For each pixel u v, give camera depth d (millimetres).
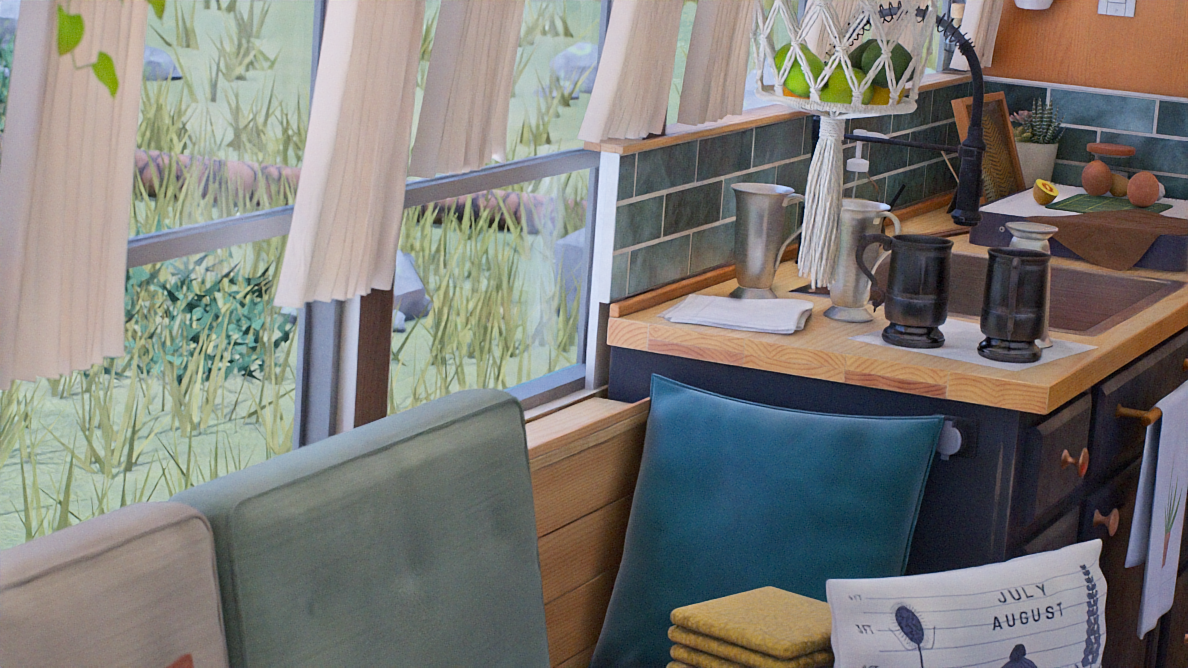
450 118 3199
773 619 3300
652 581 3607
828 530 3518
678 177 3930
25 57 2432
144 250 2814
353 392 3167
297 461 2776
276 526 2672
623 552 3674
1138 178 4792
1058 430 3676
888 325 3733
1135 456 4203
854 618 3157
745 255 3961
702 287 4033
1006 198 4842
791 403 3693
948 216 4962
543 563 3503
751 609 3342
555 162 3683
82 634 2373
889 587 3185
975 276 4531
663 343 3745
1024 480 3611
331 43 2922
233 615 2630
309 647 2717
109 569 2428
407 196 3316
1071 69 5134
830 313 3880
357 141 2992
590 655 3688
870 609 3159
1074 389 3640
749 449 3588
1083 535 3931
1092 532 3946
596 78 3601
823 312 3901
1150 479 4034
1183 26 5030
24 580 2327
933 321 3690
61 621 2348
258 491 2667
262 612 2646
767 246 3954
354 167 2999
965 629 3212
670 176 3903
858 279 3856
